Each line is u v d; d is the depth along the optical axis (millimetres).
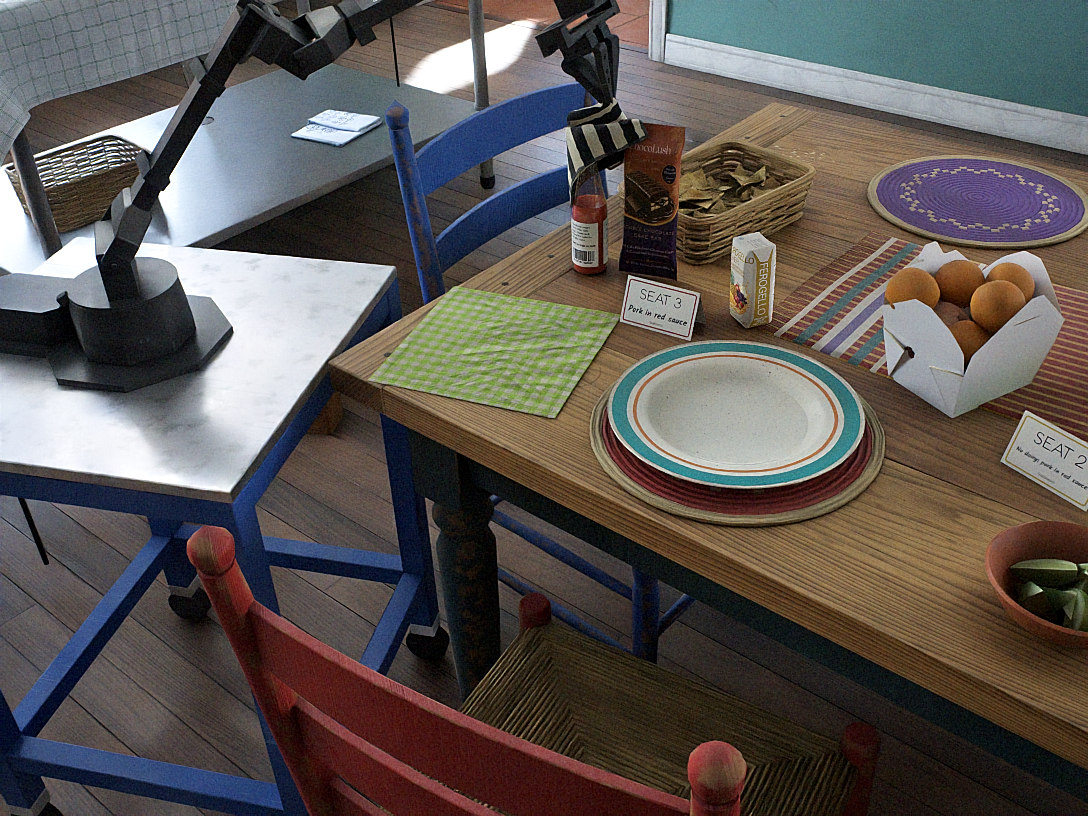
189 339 1330
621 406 1140
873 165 1667
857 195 1585
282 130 3213
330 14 1216
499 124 1649
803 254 1447
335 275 1468
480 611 1453
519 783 726
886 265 1411
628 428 1109
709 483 1034
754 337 1286
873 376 1214
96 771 1478
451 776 762
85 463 1153
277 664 840
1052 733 851
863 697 1798
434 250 1572
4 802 1691
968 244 1444
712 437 1116
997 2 3474
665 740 1188
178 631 1964
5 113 2049
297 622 1972
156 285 1290
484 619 1464
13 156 2264
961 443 1113
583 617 1959
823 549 994
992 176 1607
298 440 1254
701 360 1209
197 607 1954
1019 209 1520
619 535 1180
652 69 4285
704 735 1192
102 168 2919
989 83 3603
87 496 1165
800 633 1070
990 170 1626
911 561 979
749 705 1244
